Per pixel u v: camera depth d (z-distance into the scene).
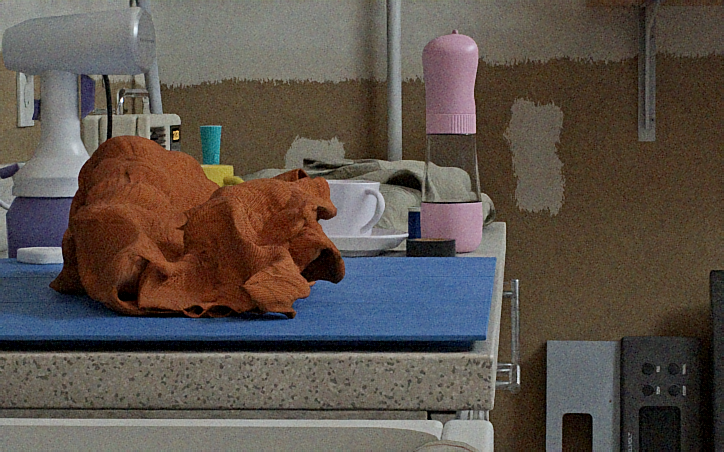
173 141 2.799
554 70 3.375
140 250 1.543
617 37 3.363
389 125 3.361
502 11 3.375
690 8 3.351
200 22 3.416
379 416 1.387
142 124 2.618
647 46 3.334
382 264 1.996
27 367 1.404
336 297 1.667
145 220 1.618
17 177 2.155
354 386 1.387
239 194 1.620
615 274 3.391
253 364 1.392
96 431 1.347
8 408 1.409
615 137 3.375
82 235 1.603
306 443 1.336
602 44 3.366
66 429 1.349
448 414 1.386
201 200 1.812
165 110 3.431
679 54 3.357
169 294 1.544
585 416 3.411
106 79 2.541
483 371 1.379
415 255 2.213
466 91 2.276
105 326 1.466
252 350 1.417
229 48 3.415
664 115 3.366
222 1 3.411
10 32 2.156
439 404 1.383
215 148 2.497
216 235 1.584
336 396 1.389
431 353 1.391
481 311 1.547
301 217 1.599
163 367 1.397
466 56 2.266
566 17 3.368
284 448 1.337
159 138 2.749
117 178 1.760
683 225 3.376
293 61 3.408
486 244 2.427
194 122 3.429
